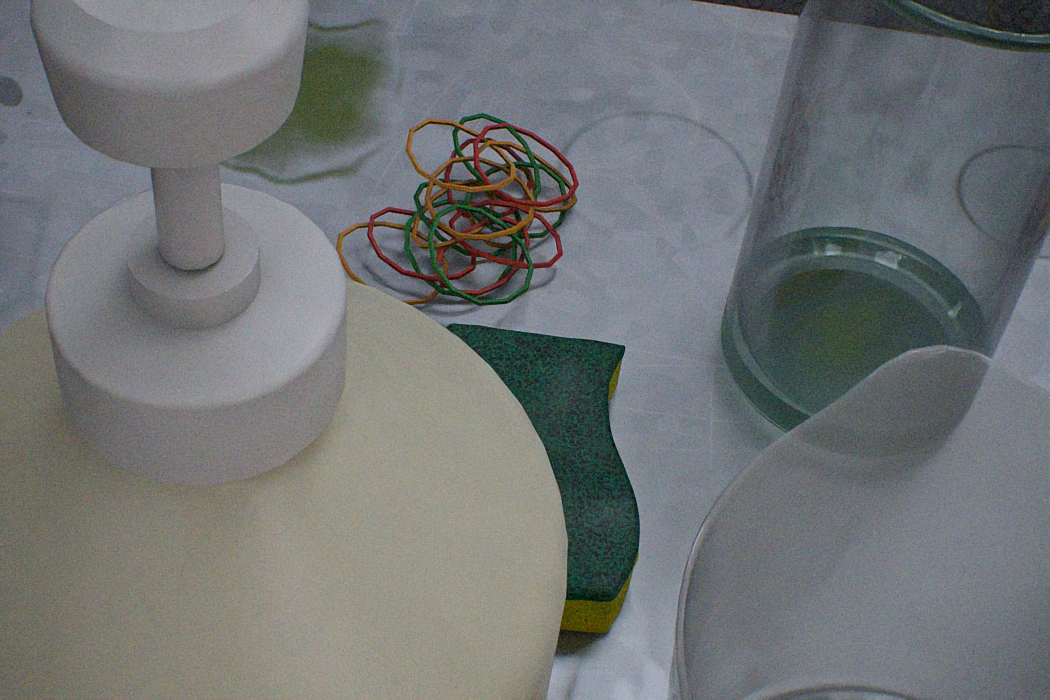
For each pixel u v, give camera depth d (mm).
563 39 768
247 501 332
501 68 753
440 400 377
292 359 313
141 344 311
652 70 759
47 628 335
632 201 707
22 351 379
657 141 731
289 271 325
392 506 349
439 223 667
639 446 629
